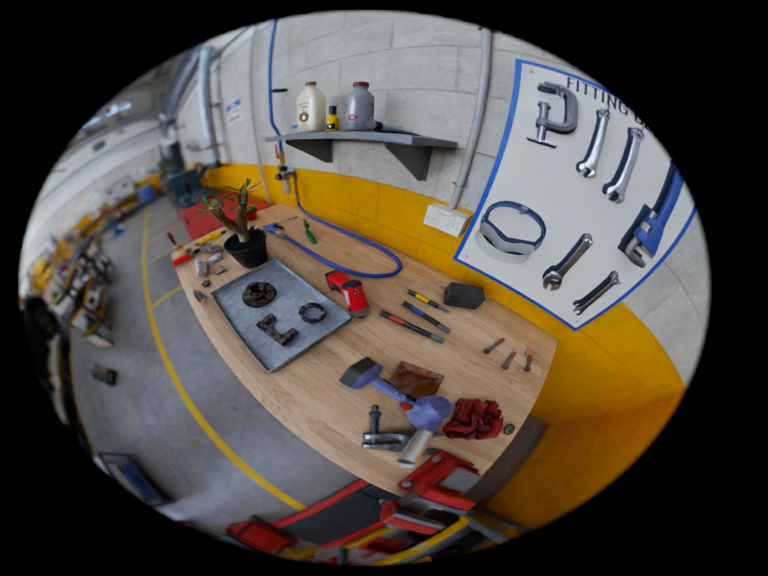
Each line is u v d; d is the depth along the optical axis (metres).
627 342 0.289
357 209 0.799
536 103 0.146
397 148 0.363
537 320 0.562
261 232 0.683
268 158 0.901
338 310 0.598
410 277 0.711
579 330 0.443
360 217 0.823
